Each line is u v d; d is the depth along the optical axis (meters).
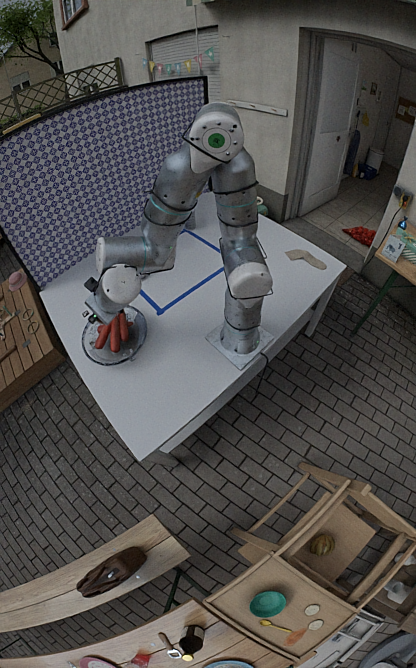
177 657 0.273
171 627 0.369
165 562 0.709
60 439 1.442
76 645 0.459
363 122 2.714
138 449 0.799
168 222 0.553
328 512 0.604
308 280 1.213
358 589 0.399
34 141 0.766
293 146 1.951
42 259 1.175
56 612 0.449
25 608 0.405
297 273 1.242
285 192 2.349
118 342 0.975
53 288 1.261
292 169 2.174
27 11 2.150
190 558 1.020
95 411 1.569
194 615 0.405
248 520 1.156
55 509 1.144
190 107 1.177
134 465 1.367
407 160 1.215
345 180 3.445
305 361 1.733
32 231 1.039
